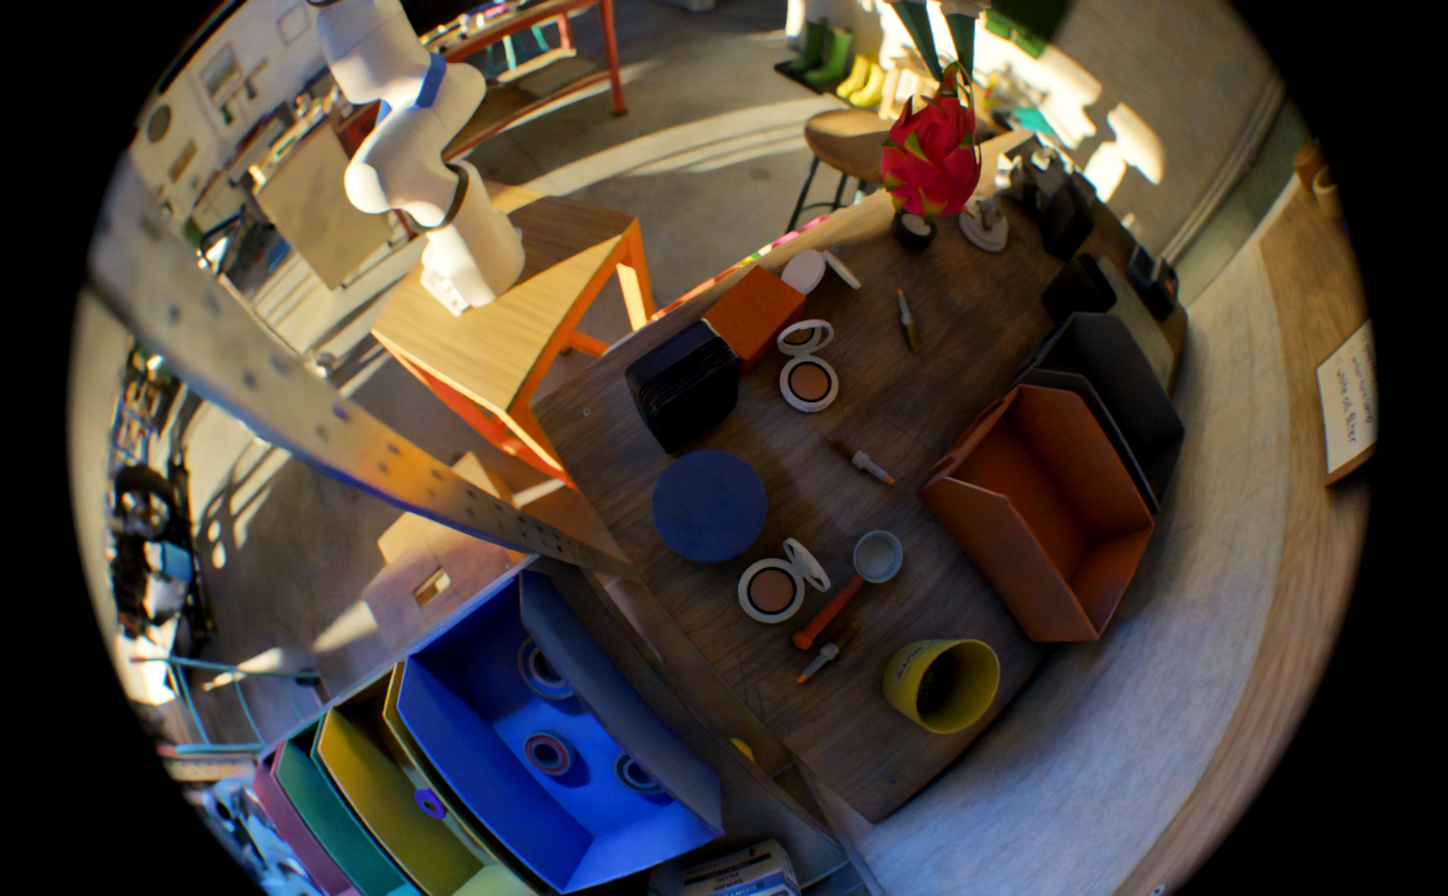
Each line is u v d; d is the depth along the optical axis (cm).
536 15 117.8
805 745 36.7
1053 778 20.3
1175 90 55.2
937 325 52.9
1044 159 65.4
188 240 106.2
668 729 32.8
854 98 197.8
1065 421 39.2
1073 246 54.0
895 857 25.0
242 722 71.8
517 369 66.2
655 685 35.2
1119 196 123.5
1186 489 33.5
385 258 166.4
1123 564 32.4
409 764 28.8
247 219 175.1
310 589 113.3
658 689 35.0
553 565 38.7
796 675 39.5
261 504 122.7
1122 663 25.2
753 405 48.9
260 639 98.6
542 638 25.5
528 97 161.3
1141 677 20.7
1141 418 42.7
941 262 56.5
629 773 30.5
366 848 17.6
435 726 24.5
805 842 28.7
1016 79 131.0
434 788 19.6
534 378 68.9
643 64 218.2
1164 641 21.1
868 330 52.3
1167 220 103.6
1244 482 20.2
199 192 100.8
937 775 35.5
